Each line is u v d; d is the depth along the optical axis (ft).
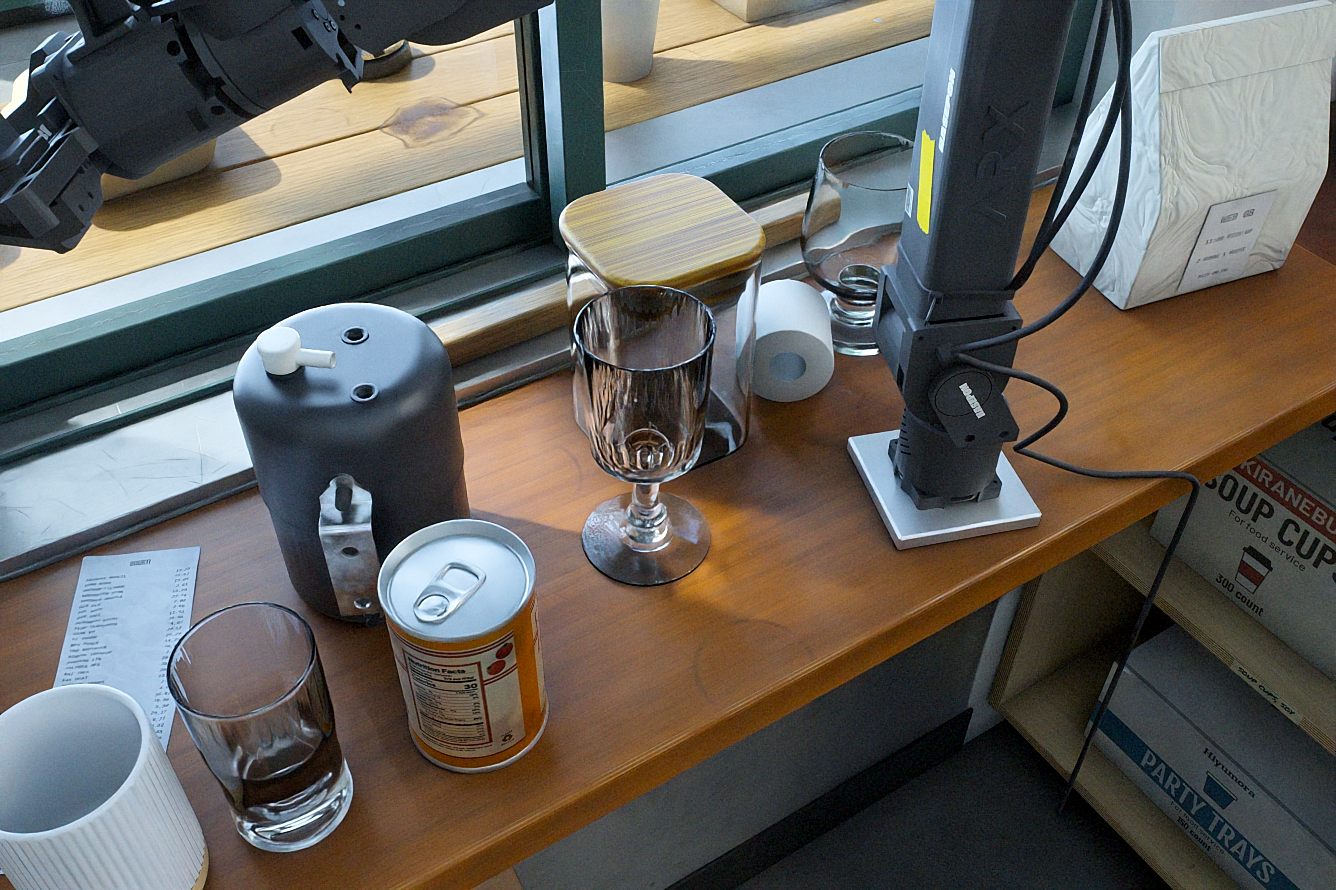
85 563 2.348
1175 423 2.683
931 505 2.424
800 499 2.501
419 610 1.838
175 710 2.113
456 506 2.206
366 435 1.937
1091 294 3.031
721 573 2.353
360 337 2.083
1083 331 2.921
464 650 1.809
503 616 1.836
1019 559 2.399
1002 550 2.403
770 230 3.046
